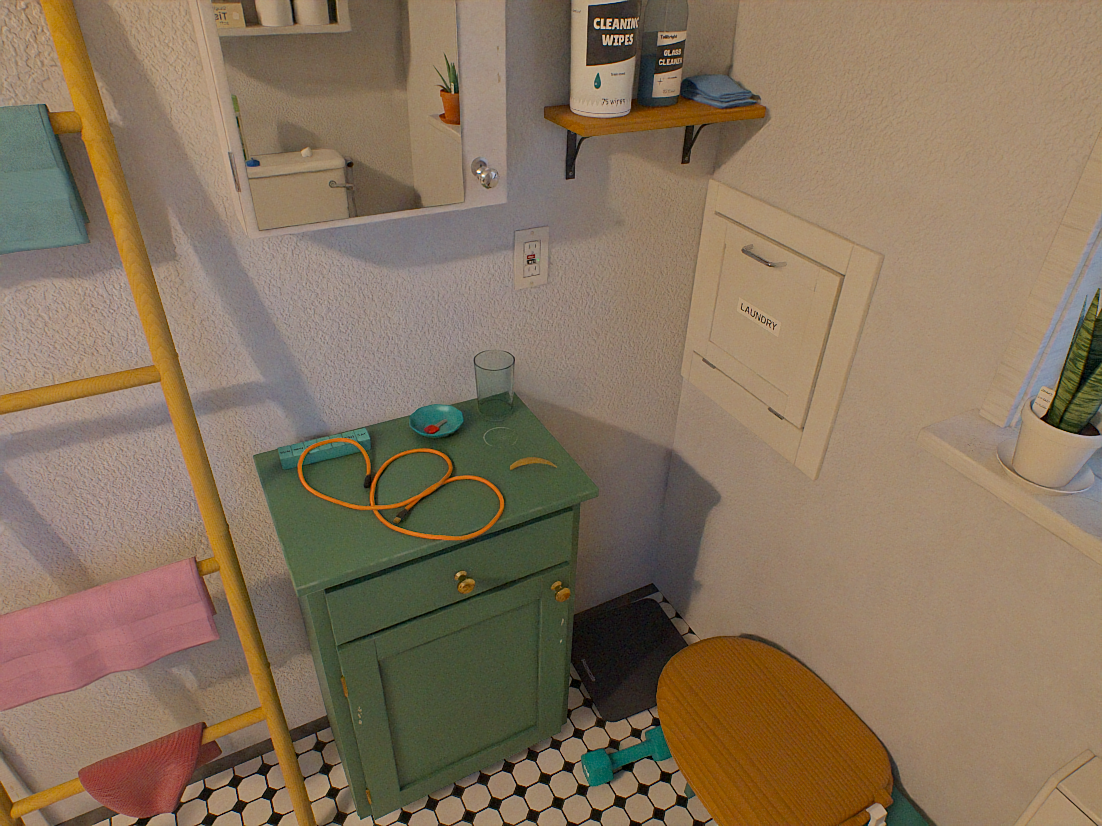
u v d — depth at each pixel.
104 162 0.908
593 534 1.862
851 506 1.342
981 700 1.193
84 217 0.964
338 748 1.578
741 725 1.433
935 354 1.110
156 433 1.186
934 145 1.029
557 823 1.547
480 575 1.231
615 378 1.612
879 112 1.092
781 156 1.282
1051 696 1.080
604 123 1.127
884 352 1.192
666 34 1.157
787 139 1.261
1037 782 1.138
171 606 1.156
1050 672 1.072
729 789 1.329
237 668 1.528
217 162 1.026
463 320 1.350
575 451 1.672
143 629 1.153
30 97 0.893
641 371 1.639
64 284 1.014
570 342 1.498
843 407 1.299
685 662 1.557
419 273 1.259
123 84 0.930
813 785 1.334
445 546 1.134
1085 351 0.828
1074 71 0.855
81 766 1.467
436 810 1.561
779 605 1.606
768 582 1.621
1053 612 1.045
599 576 1.968
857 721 1.444
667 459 1.846
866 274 1.168
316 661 1.440
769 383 1.431
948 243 1.047
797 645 1.585
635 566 2.024
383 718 1.306
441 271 1.277
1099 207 0.852
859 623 1.399
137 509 1.238
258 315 1.165
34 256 0.980
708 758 1.378
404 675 1.285
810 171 1.234
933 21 0.987
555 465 1.279
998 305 1.005
